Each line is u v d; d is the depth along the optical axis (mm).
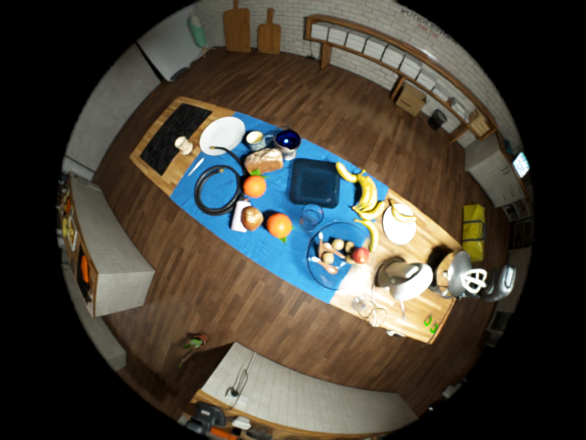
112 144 2003
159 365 1311
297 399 939
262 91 2069
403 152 1895
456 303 1514
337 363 1431
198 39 1851
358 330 1512
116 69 989
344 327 1522
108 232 1303
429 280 507
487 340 1232
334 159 852
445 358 1324
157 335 1429
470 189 1829
